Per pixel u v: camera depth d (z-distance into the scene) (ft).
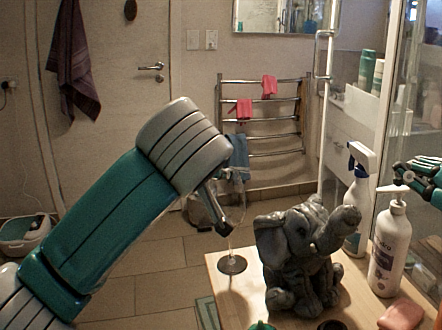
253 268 2.335
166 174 0.740
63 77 4.682
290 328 1.881
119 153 6.080
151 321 4.305
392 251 2.053
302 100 7.256
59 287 0.564
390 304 2.160
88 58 4.975
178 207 7.147
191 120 0.759
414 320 1.944
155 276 5.198
